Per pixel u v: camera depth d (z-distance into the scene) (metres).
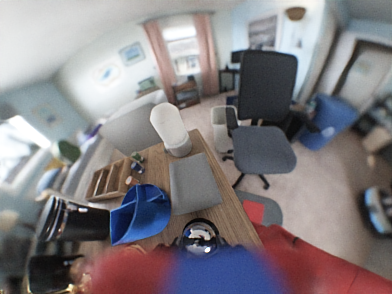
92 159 1.065
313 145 0.771
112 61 1.133
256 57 0.367
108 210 0.194
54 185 0.440
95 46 0.745
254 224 0.306
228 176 0.933
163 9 0.742
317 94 0.566
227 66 1.974
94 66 0.999
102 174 0.267
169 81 1.919
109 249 0.114
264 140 0.606
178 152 0.271
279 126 0.801
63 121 0.957
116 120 0.431
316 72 0.798
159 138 0.632
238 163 0.538
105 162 1.349
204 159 0.193
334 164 0.584
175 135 0.225
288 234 0.138
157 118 0.182
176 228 0.160
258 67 0.407
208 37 1.394
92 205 0.206
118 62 1.211
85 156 0.957
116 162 0.291
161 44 1.287
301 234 0.371
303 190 0.600
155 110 0.181
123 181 0.236
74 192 0.601
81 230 0.082
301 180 0.669
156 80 1.890
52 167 0.580
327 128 0.537
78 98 1.190
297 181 0.680
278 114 0.553
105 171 0.287
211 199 0.137
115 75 1.367
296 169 0.762
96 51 0.824
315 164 0.704
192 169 0.183
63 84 0.772
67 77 0.755
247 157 0.538
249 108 0.597
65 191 0.490
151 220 0.118
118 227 0.088
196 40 1.415
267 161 0.496
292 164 0.434
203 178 0.166
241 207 0.168
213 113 1.055
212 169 0.246
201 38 1.356
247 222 0.144
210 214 0.172
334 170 0.547
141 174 0.276
